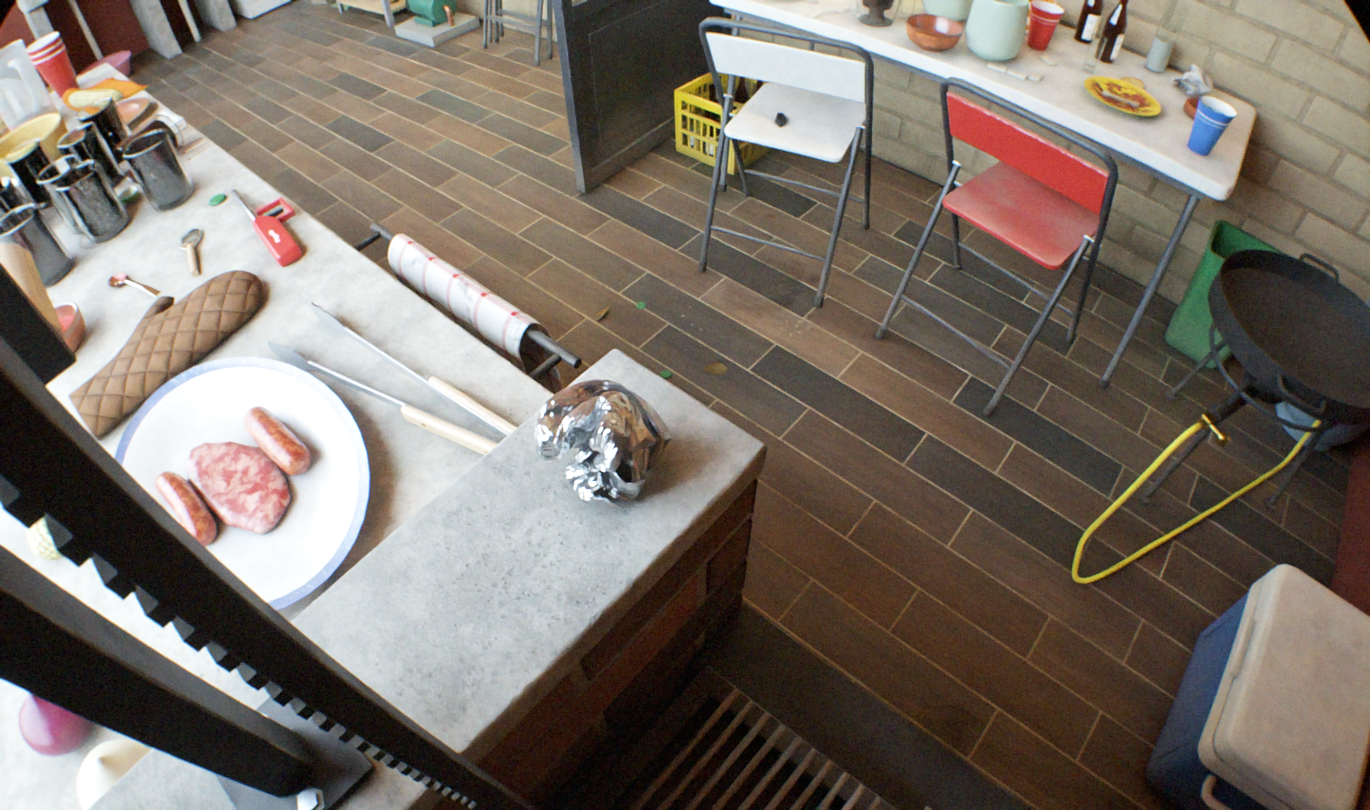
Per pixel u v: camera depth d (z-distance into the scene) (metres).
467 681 0.384
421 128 2.846
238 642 0.133
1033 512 1.641
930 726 1.348
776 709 0.619
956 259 2.119
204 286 0.802
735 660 0.649
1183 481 1.675
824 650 1.458
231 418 0.710
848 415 1.835
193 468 0.655
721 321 2.055
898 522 1.639
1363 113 1.340
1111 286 2.143
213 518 0.618
